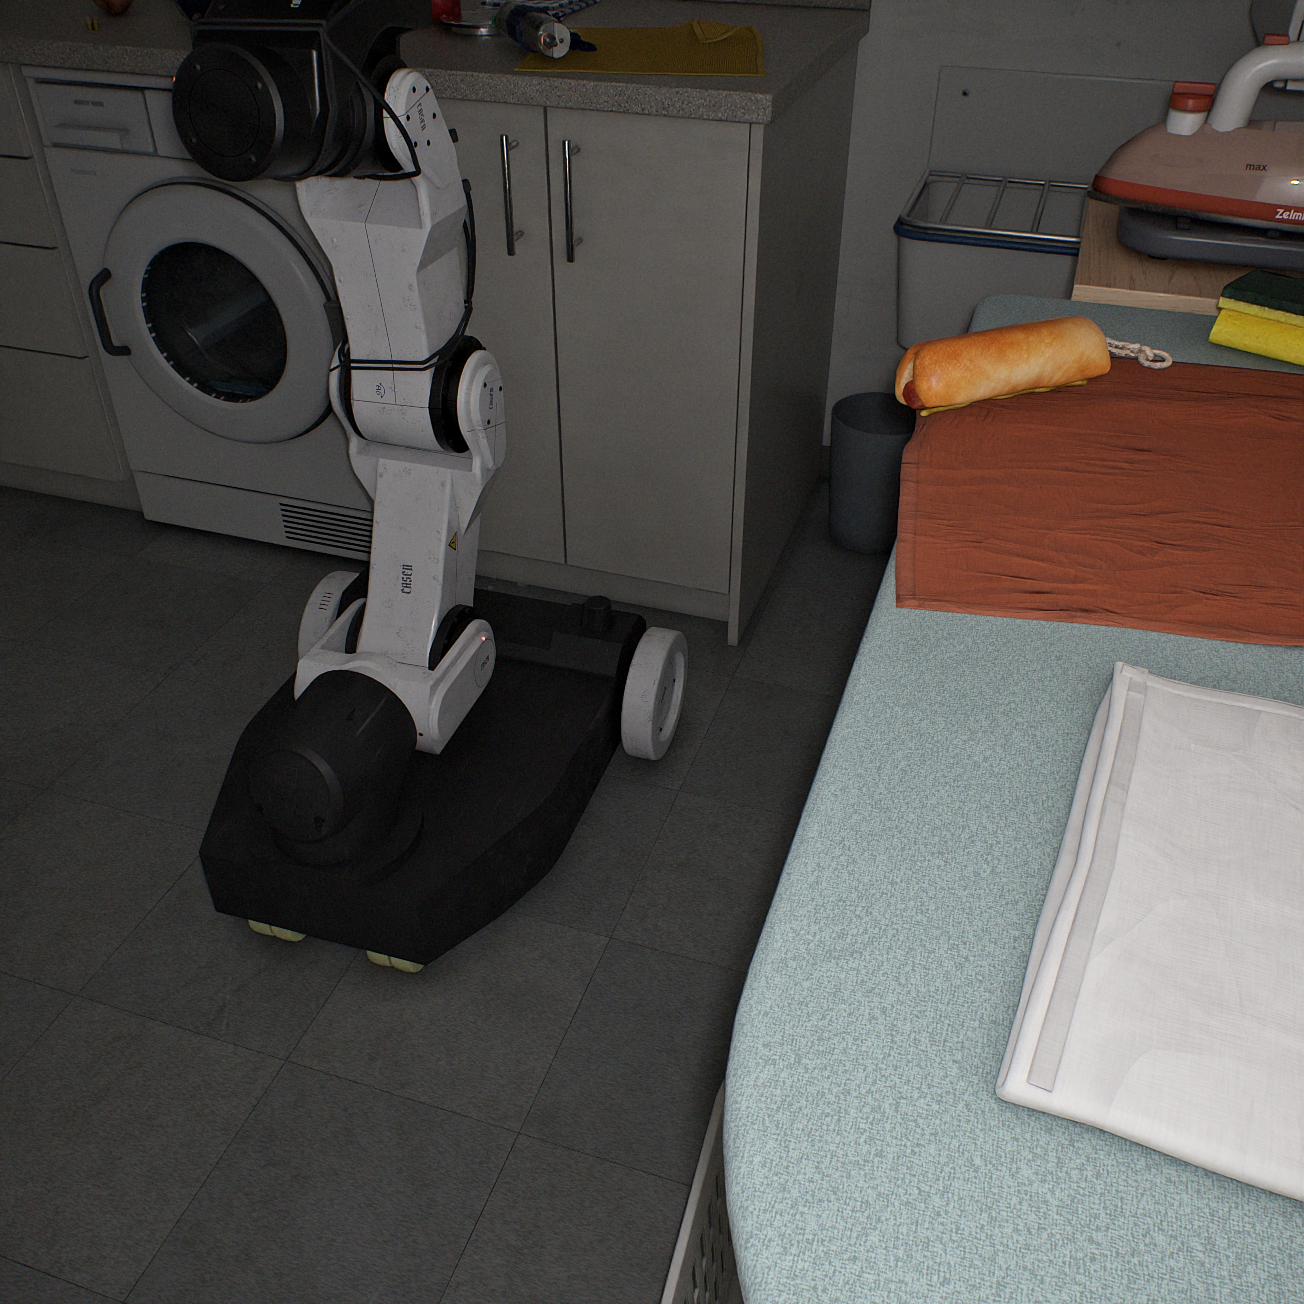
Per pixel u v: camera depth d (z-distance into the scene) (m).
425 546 1.574
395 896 1.457
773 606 2.260
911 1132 0.420
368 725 1.451
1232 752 0.564
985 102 2.157
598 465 2.040
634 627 1.848
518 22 1.786
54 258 2.158
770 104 1.613
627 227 1.795
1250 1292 0.376
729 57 1.796
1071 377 0.865
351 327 1.438
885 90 2.209
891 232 2.344
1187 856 0.510
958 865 0.521
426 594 1.586
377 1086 1.445
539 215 1.828
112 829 1.788
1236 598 0.685
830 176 2.161
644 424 1.969
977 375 0.843
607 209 1.790
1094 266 1.128
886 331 2.454
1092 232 1.208
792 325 2.090
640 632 1.886
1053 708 0.607
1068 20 2.060
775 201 1.802
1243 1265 0.383
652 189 1.752
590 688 1.781
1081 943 0.468
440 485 1.554
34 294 2.217
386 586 1.600
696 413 1.928
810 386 2.363
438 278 1.422
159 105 1.944
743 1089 0.435
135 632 2.189
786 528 2.405
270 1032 1.505
